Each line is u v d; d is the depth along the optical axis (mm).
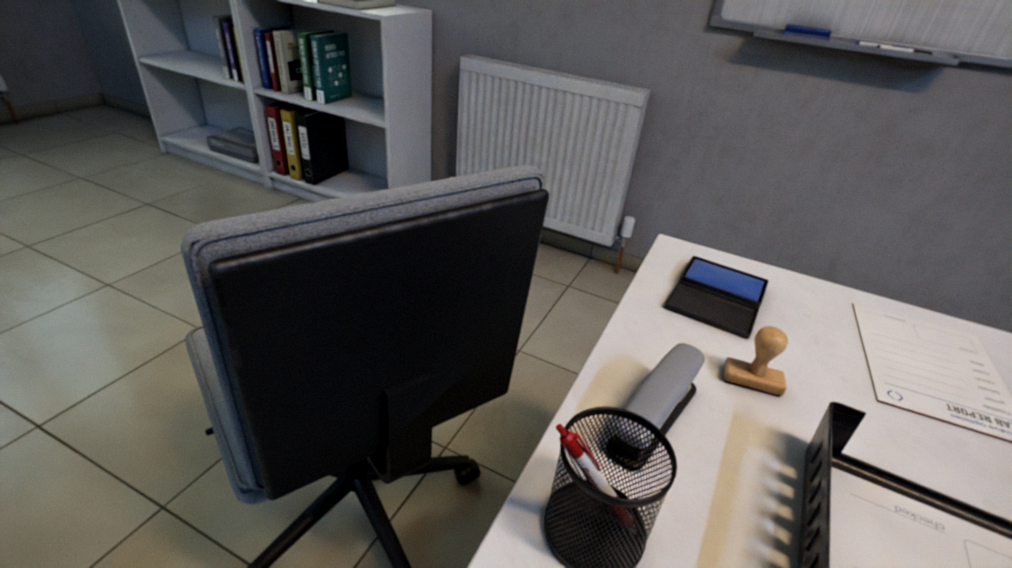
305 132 2319
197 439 1355
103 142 2869
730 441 521
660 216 2078
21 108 3008
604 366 597
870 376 624
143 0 2512
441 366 758
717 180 1918
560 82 1906
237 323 520
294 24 2399
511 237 683
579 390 561
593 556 409
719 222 1985
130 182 2507
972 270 1701
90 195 2368
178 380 1513
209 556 1118
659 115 1902
